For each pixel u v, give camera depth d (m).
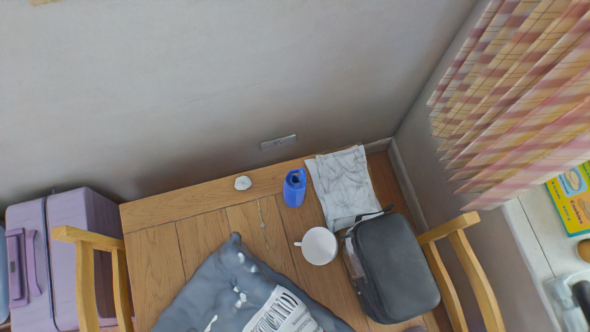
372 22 1.114
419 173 1.880
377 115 1.755
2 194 1.482
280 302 1.137
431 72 1.505
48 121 1.134
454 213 1.633
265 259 1.283
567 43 0.729
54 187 1.500
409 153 1.937
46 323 1.295
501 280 1.410
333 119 1.666
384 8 1.071
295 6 0.970
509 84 0.928
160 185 1.830
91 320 1.071
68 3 0.787
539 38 0.766
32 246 1.340
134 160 1.516
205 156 1.662
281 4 0.950
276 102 1.394
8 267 1.348
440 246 1.856
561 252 1.148
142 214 1.325
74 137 1.250
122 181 1.670
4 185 1.421
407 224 1.015
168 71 1.071
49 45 0.874
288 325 1.113
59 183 1.526
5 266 1.389
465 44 1.051
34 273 1.313
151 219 1.320
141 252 1.287
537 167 0.887
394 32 1.190
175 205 1.336
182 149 1.541
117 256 1.318
